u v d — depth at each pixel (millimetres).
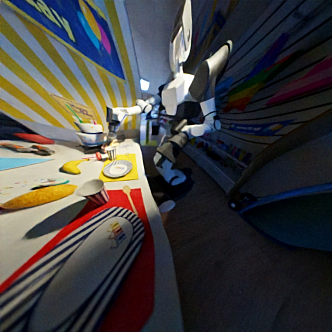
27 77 622
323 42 925
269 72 943
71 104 548
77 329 149
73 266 179
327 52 902
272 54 977
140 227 218
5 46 588
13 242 218
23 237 221
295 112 916
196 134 445
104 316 146
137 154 652
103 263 176
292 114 923
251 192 1213
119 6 592
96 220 221
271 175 1025
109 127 518
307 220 699
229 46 403
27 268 188
